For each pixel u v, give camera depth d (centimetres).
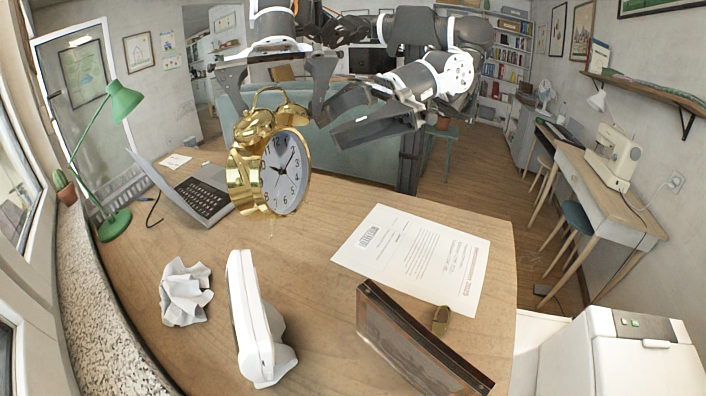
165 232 52.0
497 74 317.7
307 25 30.1
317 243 50.0
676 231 29.0
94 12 88.2
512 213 164.8
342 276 43.0
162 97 222.8
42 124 34.0
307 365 29.0
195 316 32.0
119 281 36.7
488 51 43.6
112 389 11.8
